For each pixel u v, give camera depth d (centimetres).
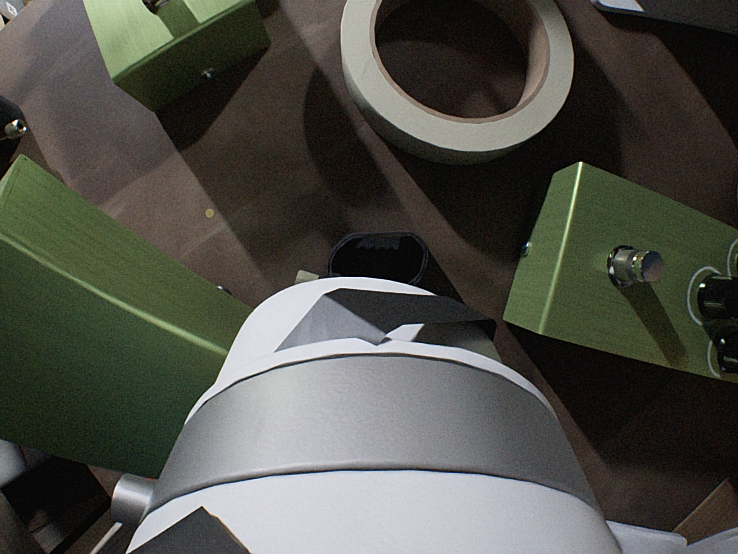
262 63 19.0
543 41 16.7
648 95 18.9
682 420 17.6
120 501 5.7
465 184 18.5
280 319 9.4
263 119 18.8
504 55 19.0
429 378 5.4
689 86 19.0
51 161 18.7
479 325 11.3
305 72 18.9
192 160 18.7
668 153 18.7
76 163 18.7
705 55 19.1
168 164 18.6
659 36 19.2
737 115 18.9
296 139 18.7
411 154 18.5
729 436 17.5
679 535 16.7
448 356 5.9
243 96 18.9
